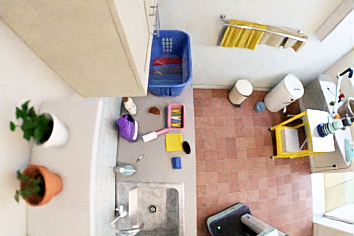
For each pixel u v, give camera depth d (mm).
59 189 308
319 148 1237
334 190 1838
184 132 1208
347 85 1345
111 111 1046
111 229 664
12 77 284
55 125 306
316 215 1712
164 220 1128
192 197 1049
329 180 1901
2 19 213
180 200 1038
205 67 1871
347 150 1170
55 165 346
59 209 308
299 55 1492
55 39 323
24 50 312
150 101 1284
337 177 1912
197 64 1816
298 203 1803
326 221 1526
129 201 1023
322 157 1766
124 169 938
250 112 2267
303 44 1200
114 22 314
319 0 799
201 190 1889
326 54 1378
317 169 1836
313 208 1759
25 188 255
